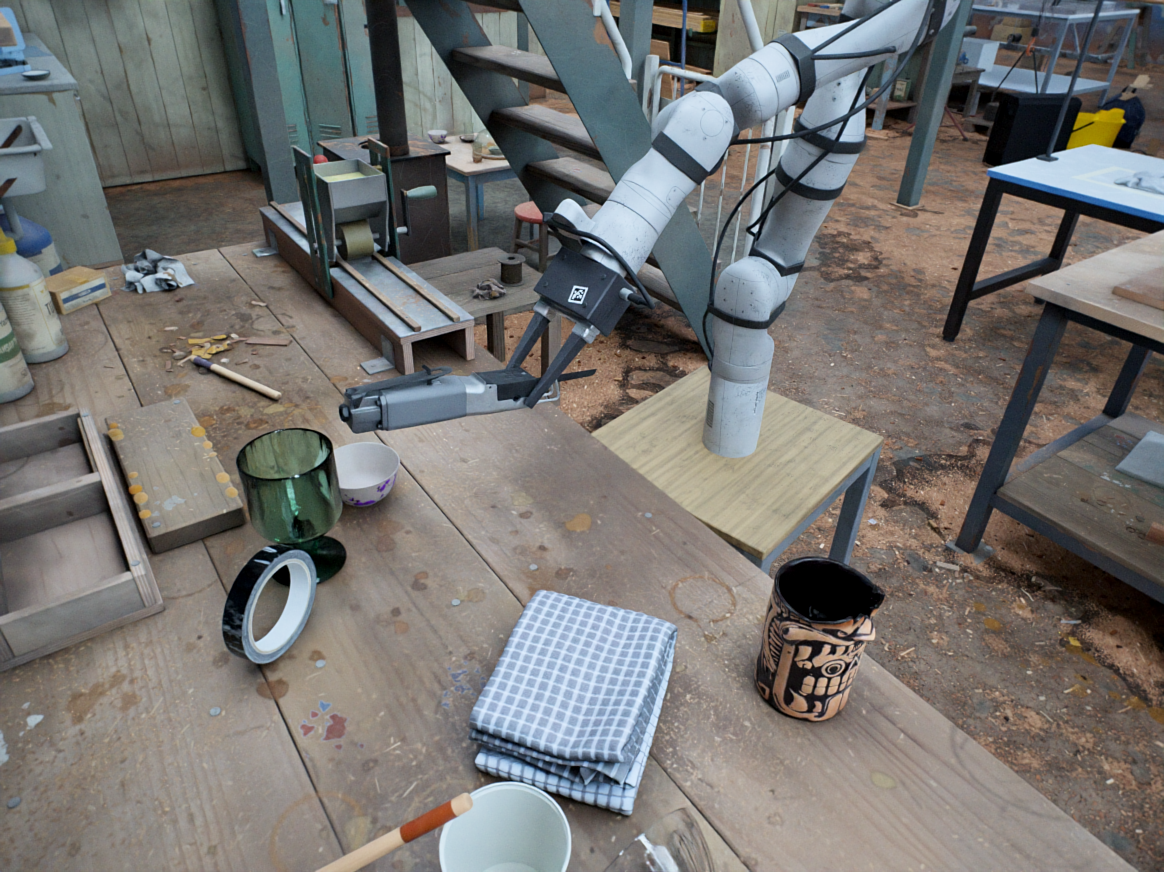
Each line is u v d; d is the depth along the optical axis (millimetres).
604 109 2281
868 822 664
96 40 4428
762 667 756
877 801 680
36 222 3297
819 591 762
